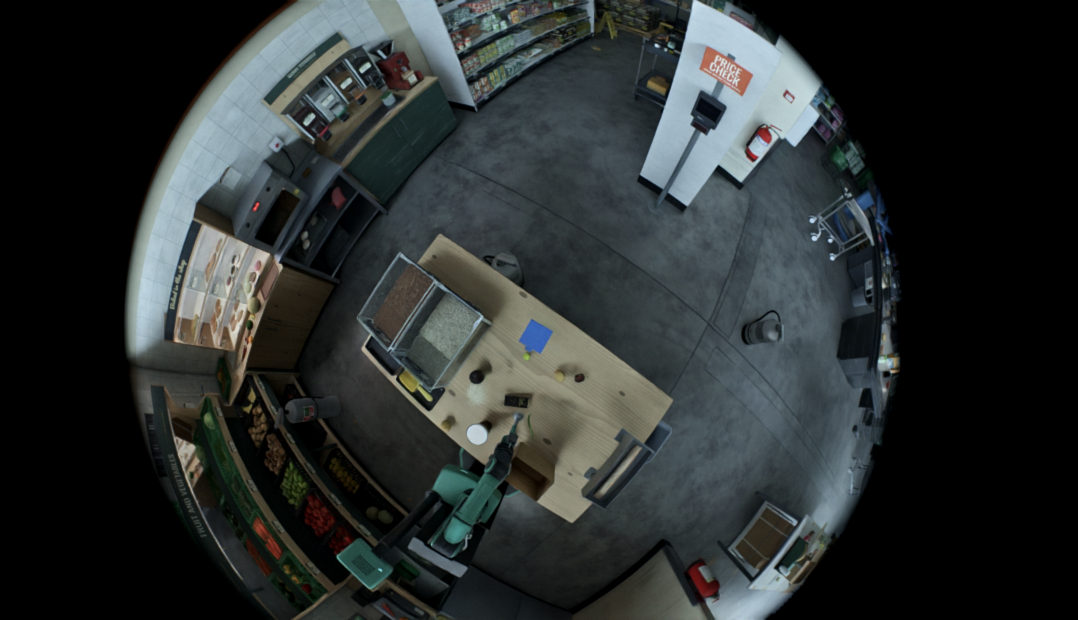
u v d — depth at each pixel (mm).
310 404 1802
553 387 1125
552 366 1139
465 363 1197
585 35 2403
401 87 1650
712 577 765
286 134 1255
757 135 1116
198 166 596
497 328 1198
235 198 1154
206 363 1416
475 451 1132
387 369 1244
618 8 2038
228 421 1393
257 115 859
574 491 1038
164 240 534
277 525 921
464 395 1177
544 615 1334
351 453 2081
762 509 1209
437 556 724
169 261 666
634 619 903
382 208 2279
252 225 1172
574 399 1104
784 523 835
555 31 2179
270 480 1278
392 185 2255
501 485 1485
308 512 1275
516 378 1154
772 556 651
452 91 2216
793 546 535
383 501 1849
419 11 1039
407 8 994
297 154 1499
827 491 999
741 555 1078
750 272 1779
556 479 1060
